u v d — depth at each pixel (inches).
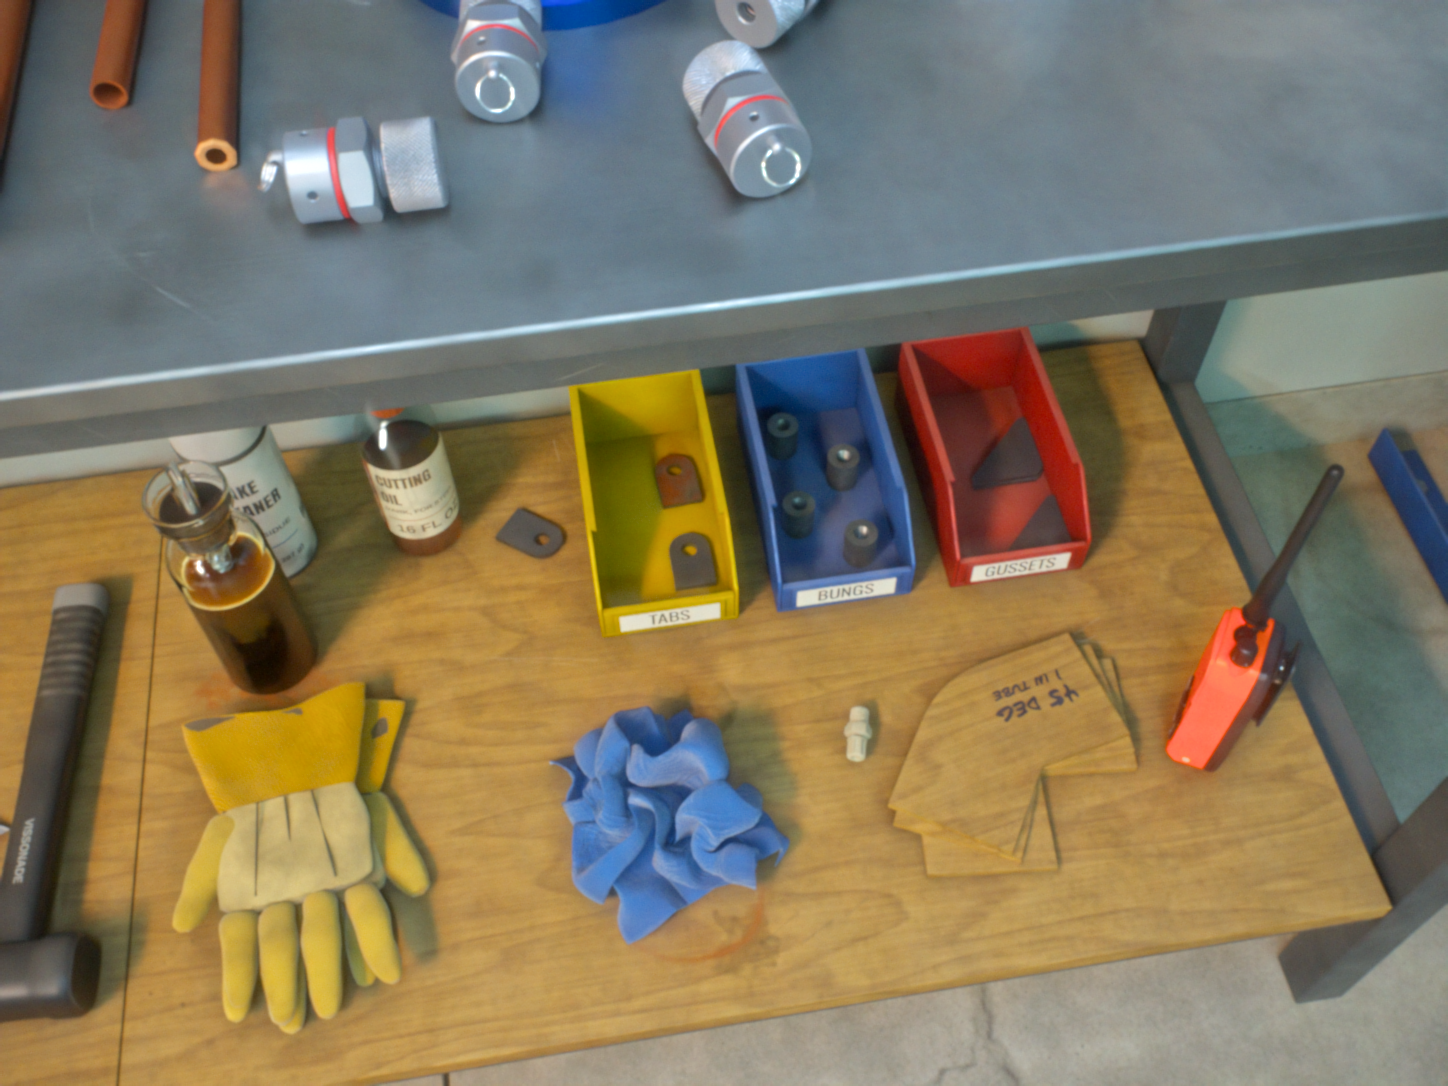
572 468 46.07
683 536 44.03
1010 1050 43.75
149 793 39.72
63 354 13.08
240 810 38.05
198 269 13.69
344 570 43.92
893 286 13.47
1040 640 42.09
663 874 37.54
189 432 15.58
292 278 13.60
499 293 13.45
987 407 47.05
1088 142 14.54
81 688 40.56
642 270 13.59
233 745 39.09
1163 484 45.31
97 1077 35.35
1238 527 45.22
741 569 43.70
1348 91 14.93
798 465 45.79
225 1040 35.81
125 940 37.33
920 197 14.11
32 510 45.44
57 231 14.02
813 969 36.58
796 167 13.64
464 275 13.59
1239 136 14.55
